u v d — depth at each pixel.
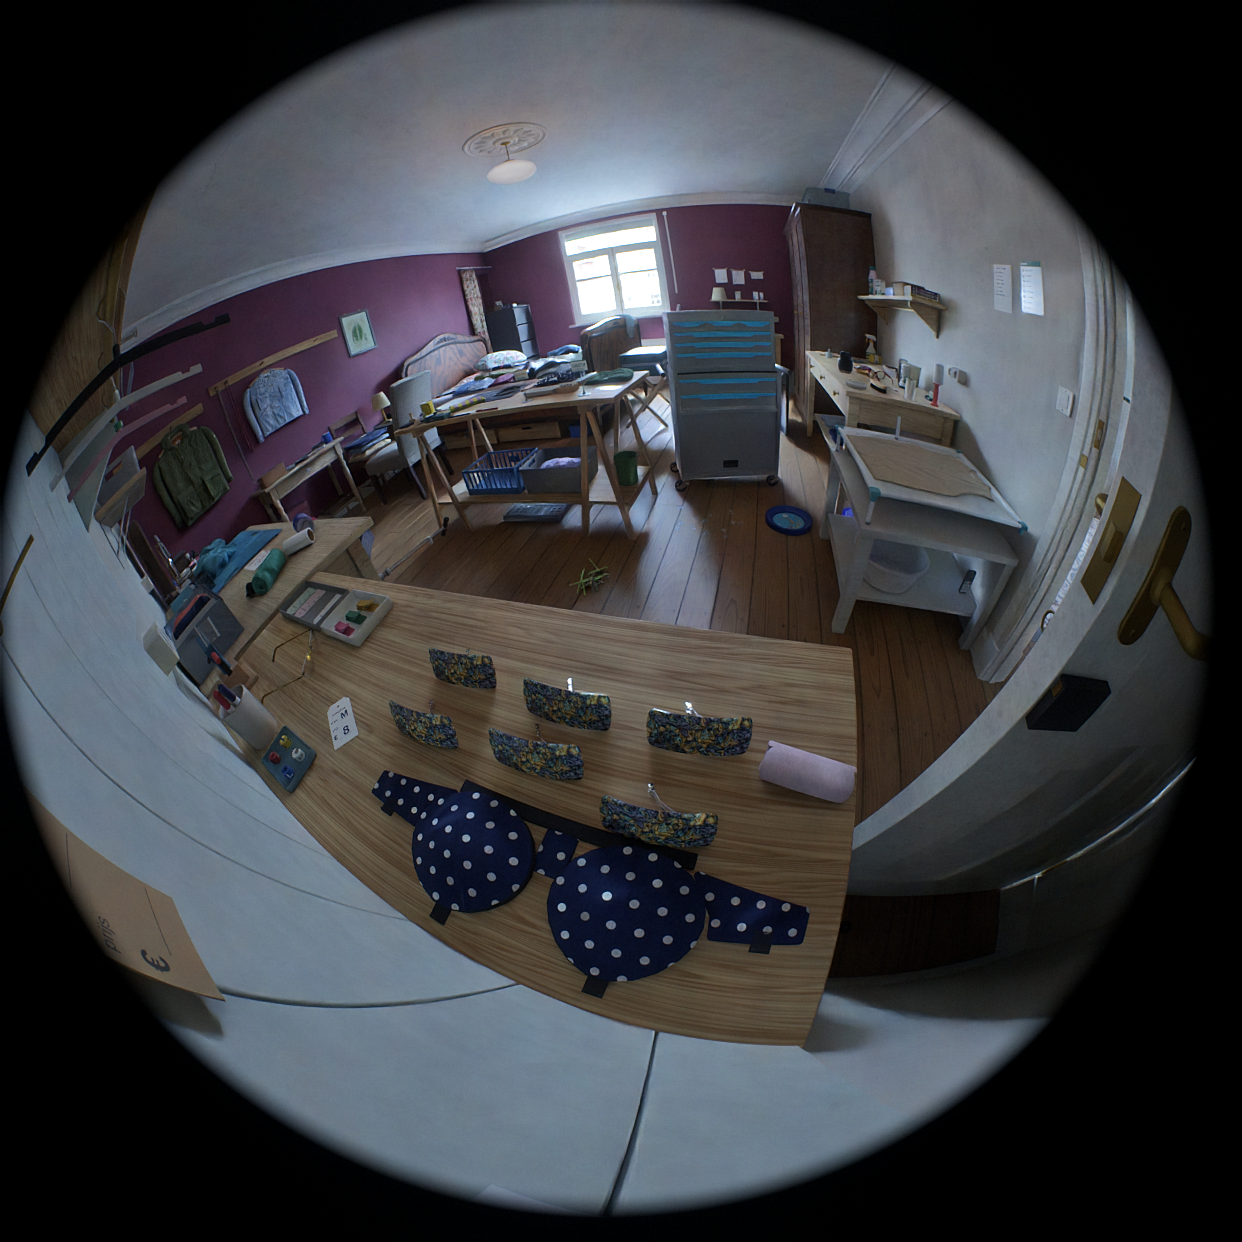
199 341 1.255
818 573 1.600
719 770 0.337
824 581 1.556
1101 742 0.111
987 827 0.272
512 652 0.494
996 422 0.844
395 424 2.496
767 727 0.360
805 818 0.282
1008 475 0.826
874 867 0.457
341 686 0.489
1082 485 0.414
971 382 0.963
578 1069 0.085
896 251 1.228
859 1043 0.115
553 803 0.338
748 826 0.290
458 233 3.034
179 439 1.399
